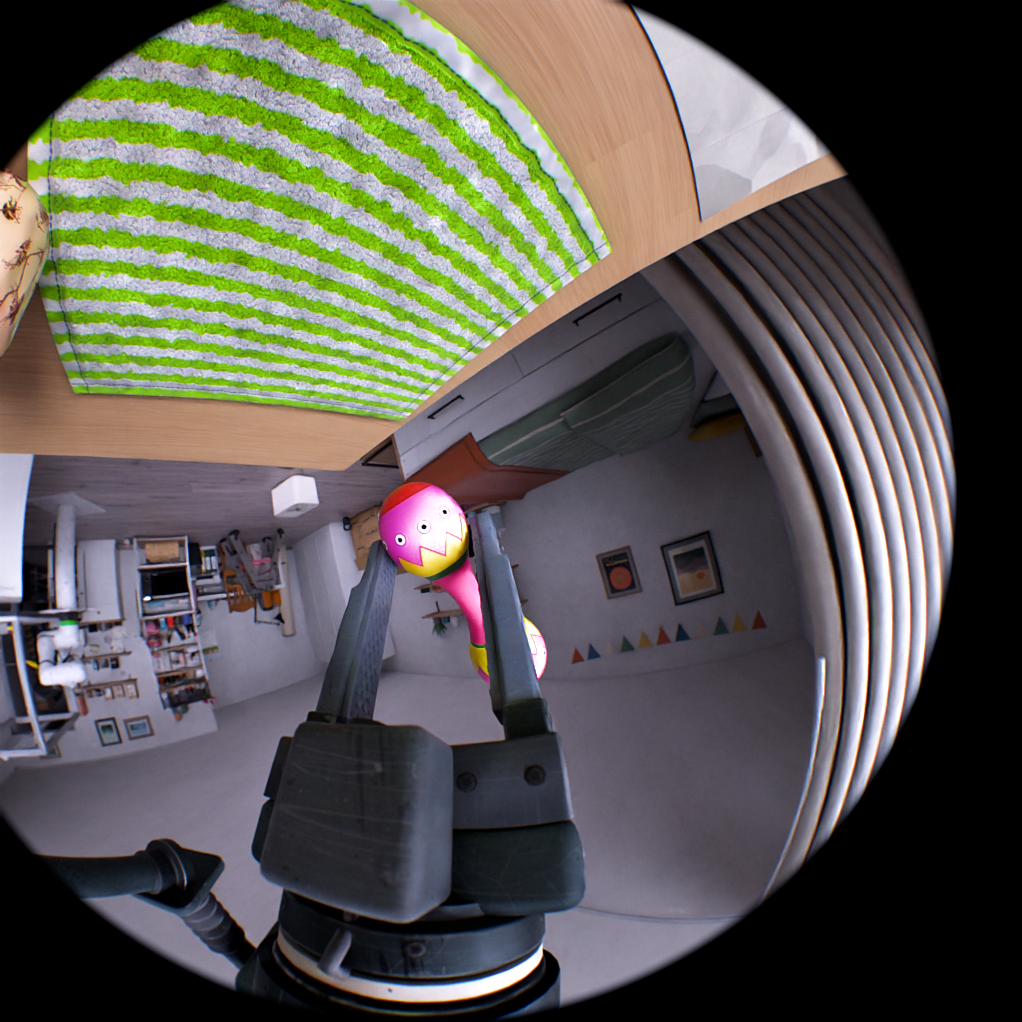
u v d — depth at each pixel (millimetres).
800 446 287
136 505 1647
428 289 128
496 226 97
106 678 1694
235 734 2248
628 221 95
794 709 579
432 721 2204
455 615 2905
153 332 94
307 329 132
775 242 204
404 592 3728
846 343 151
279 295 107
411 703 2672
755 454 1311
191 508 2044
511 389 1179
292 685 3859
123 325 82
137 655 2047
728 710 926
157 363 111
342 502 3090
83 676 831
